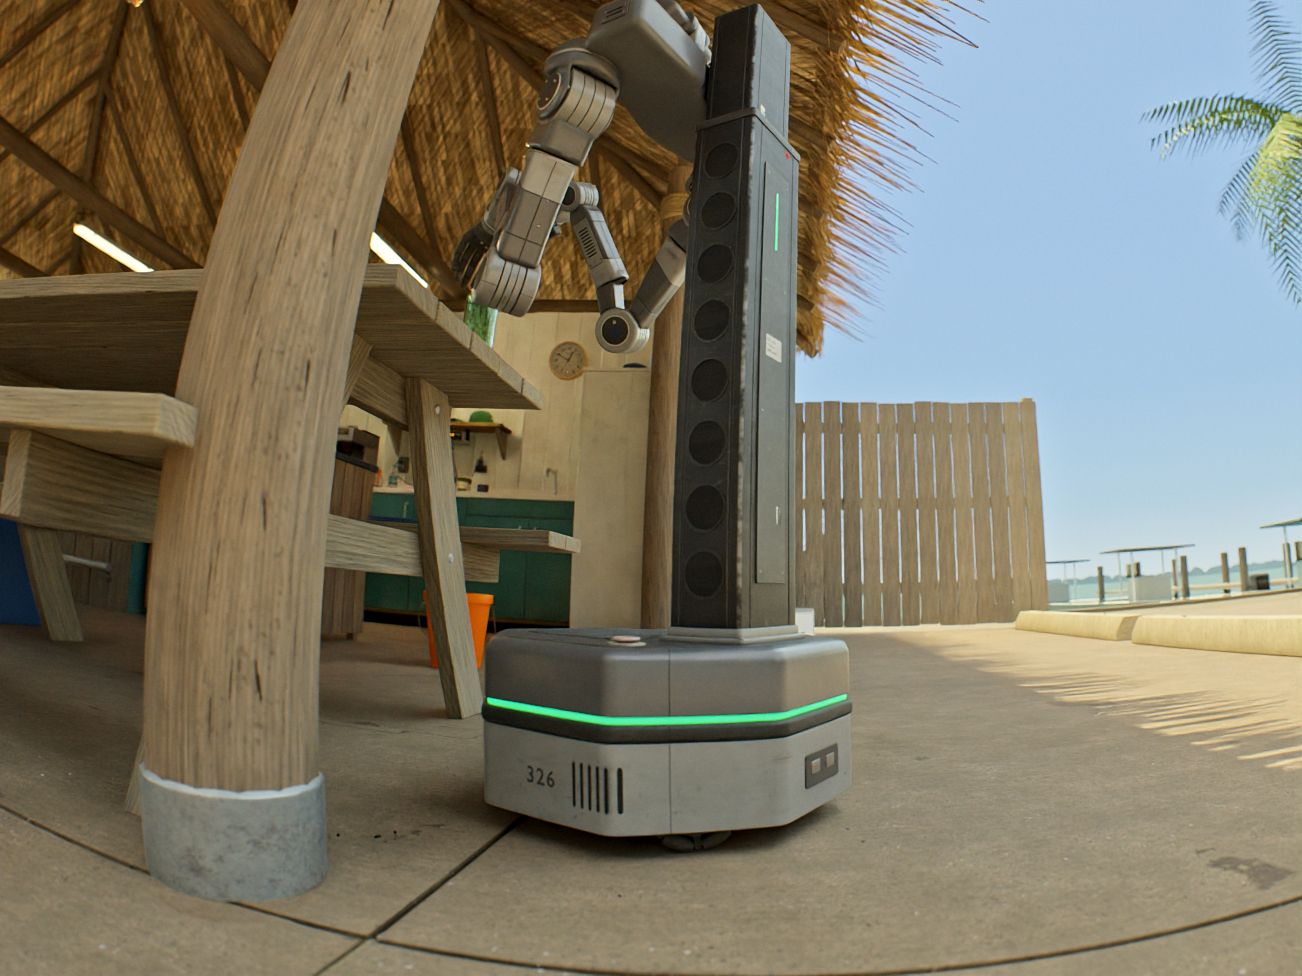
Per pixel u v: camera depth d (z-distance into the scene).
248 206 0.621
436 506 1.445
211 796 0.460
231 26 2.637
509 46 4.672
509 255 1.080
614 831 0.731
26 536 1.315
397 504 4.528
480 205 5.490
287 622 0.571
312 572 0.615
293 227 0.637
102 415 0.491
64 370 1.297
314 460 0.635
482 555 1.773
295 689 0.565
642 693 0.791
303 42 0.684
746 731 0.818
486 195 5.445
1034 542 5.828
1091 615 4.155
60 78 3.914
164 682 0.480
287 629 0.569
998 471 5.973
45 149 4.224
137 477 0.657
